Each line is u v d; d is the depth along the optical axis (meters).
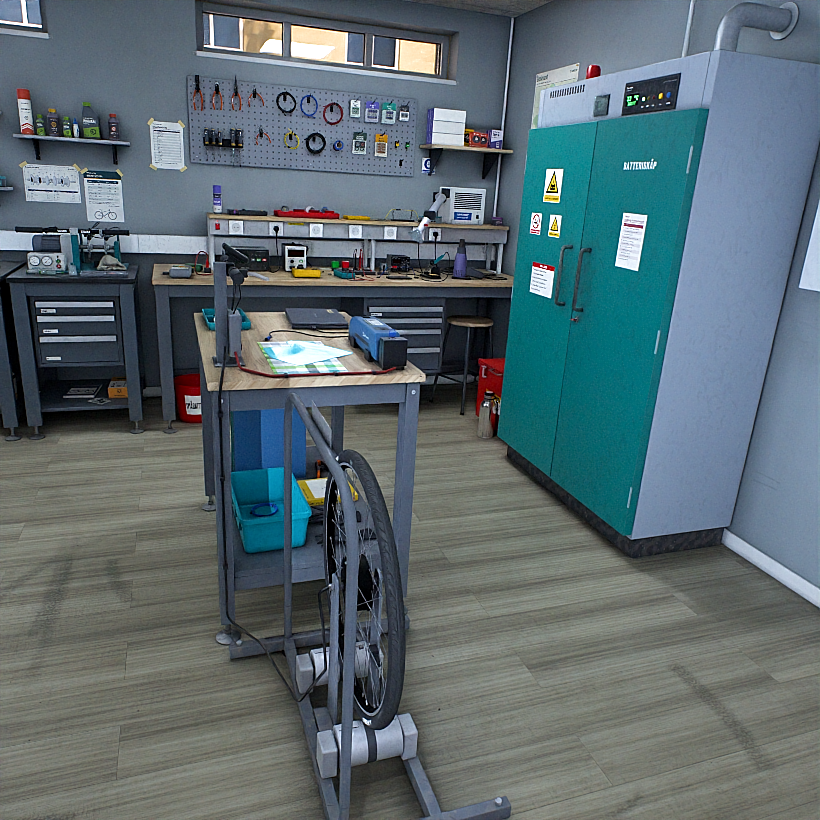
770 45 2.653
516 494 3.387
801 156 2.454
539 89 4.290
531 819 1.628
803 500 2.619
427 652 2.194
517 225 4.656
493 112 4.704
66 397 3.939
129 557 2.637
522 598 2.517
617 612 2.465
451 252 4.874
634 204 2.596
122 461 3.506
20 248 3.984
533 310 3.367
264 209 4.413
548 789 1.713
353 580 1.255
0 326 3.501
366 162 4.513
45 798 1.610
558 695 2.038
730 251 2.486
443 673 2.103
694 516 2.869
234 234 4.113
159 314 3.710
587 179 2.878
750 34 2.740
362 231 4.363
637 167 2.568
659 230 2.471
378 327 2.222
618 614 2.454
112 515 2.951
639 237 2.578
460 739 1.853
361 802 1.647
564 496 3.318
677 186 2.372
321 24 4.324
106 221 4.134
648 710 1.999
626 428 2.714
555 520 3.139
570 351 3.070
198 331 2.486
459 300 5.075
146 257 4.273
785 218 2.521
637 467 2.677
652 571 2.753
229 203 4.332
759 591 2.654
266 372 2.007
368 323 2.277
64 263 3.683
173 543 2.755
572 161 2.977
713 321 2.565
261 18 4.205
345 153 4.450
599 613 2.453
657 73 2.499
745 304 2.590
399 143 4.544
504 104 4.692
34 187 3.955
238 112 4.165
